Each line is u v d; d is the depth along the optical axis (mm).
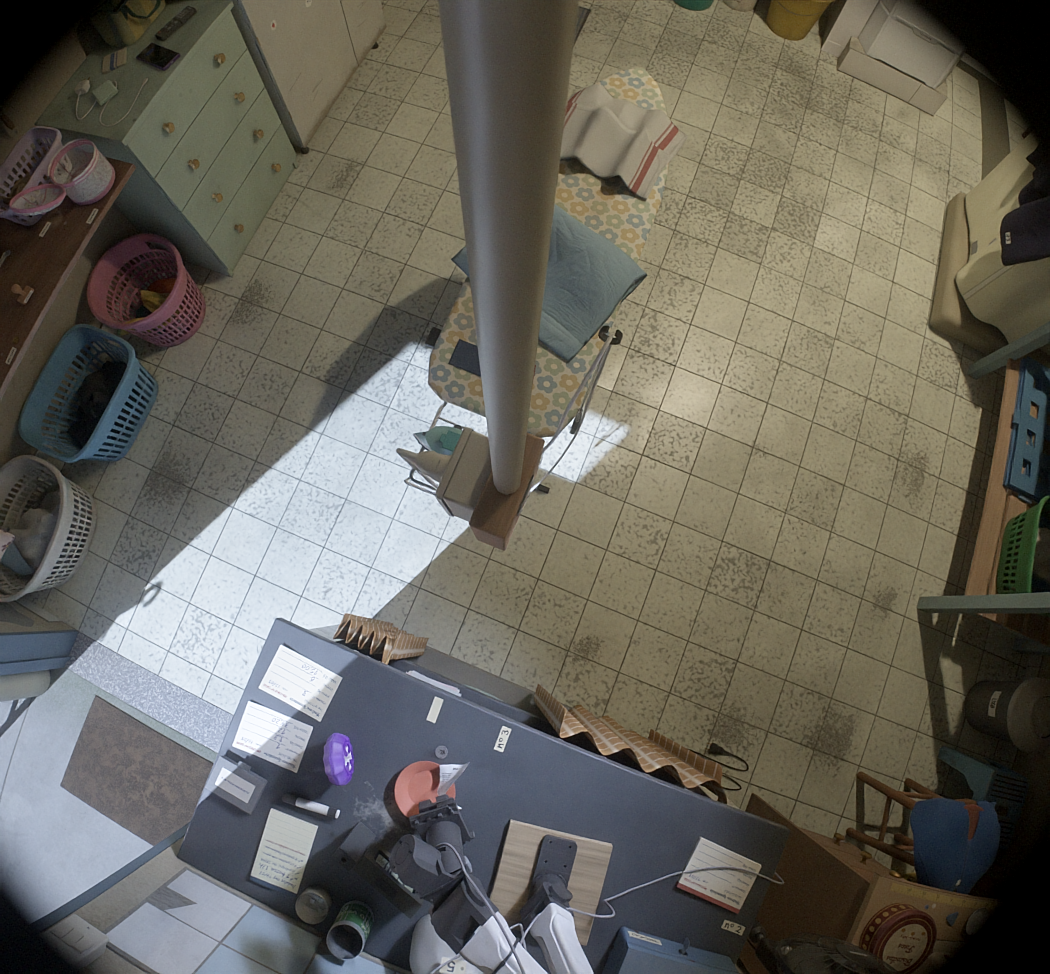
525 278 159
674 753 1587
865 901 1162
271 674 1129
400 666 1532
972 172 2384
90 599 2023
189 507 2087
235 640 2000
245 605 2022
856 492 2097
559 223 1252
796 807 1893
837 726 1943
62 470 2114
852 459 2121
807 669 1981
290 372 2183
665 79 2448
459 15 82
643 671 1982
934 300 2217
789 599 2026
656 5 2543
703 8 2524
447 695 1128
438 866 770
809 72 2473
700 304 2235
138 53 1516
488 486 496
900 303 2244
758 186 2340
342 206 2317
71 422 2150
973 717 1889
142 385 2036
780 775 1914
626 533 2070
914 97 2404
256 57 1822
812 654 1990
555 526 2074
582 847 1062
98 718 1938
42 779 1897
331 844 1074
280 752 1105
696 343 2204
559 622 2013
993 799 1642
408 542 2064
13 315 1415
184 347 2204
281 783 1095
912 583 2034
